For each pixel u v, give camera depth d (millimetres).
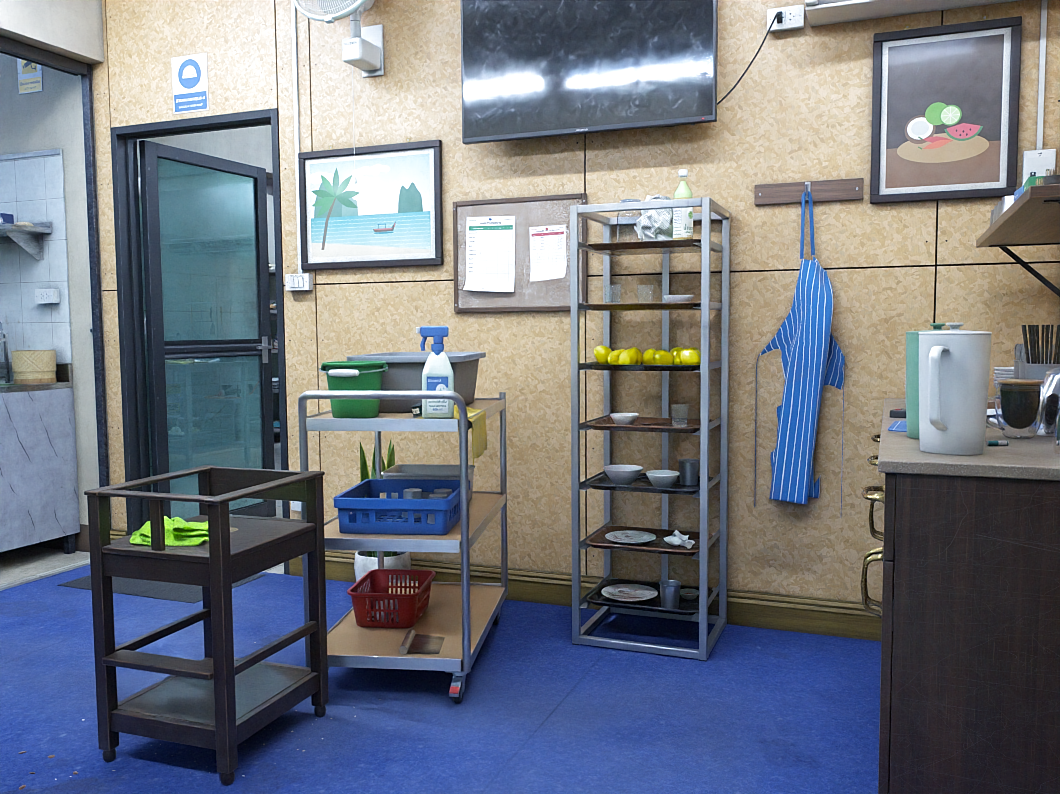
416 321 3733
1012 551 1583
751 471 3273
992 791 1623
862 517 3144
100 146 4287
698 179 3267
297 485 2528
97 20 4198
